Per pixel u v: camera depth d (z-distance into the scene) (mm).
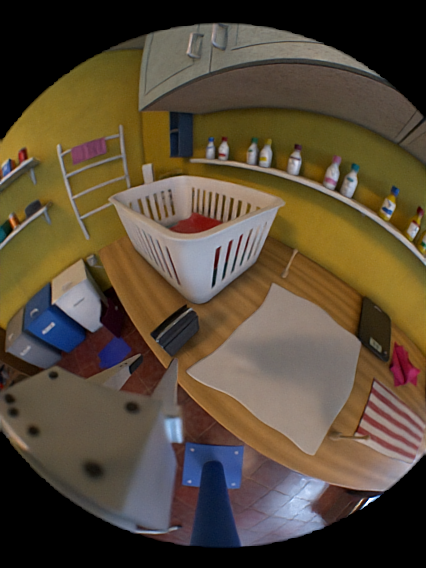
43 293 700
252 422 213
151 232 268
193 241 198
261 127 351
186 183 554
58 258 807
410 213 180
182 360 292
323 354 304
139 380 937
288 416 216
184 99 236
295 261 532
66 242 814
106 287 1376
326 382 257
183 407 850
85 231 871
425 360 203
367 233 334
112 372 93
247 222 282
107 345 1074
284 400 240
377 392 206
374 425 144
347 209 348
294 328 353
